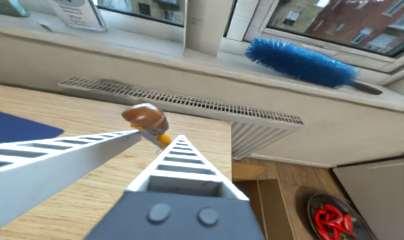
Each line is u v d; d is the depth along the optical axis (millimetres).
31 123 240
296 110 482
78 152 51
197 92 445
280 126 441
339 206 852
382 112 448
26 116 251
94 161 61
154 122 63
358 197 877
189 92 449
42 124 242
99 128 261
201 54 384
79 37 306
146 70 382
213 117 429
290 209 822
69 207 166
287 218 405
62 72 421
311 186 969
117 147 77
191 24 344
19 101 274
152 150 247
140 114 58
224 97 455
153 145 255
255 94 428
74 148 51
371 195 821
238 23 371
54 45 337
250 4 332
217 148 278
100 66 384
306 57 308
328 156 896
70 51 349
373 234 803
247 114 422
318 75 327
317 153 864
